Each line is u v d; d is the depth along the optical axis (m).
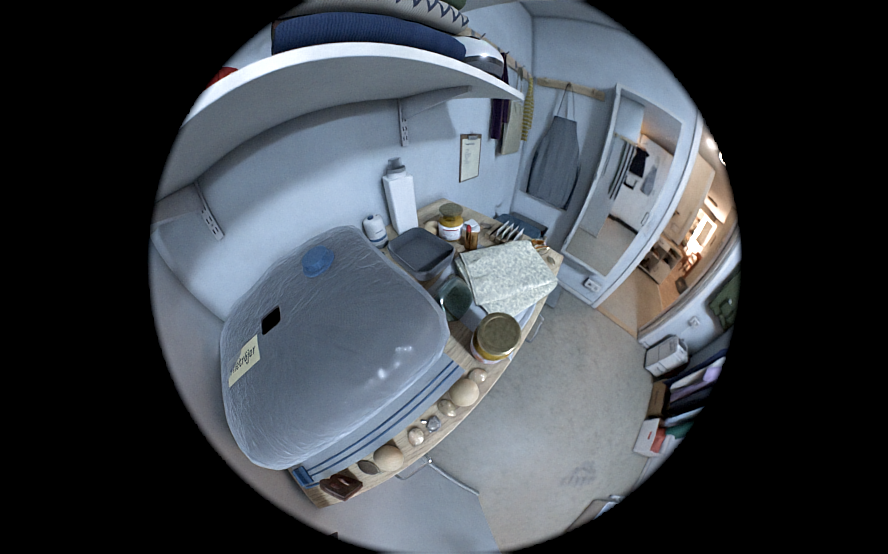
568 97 0.565
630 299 1.287
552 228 1.300
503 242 0.485
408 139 0.440
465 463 0.554
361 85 0.151
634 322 1.071
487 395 0.902
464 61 0.167
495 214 1.305
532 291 0.367
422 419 0.205
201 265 0.111
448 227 0.456
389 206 0.498
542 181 1.095
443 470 0.516
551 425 0.663
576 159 0.802
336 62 0.060
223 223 0.152
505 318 0.232
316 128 0.241
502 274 0.384
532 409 0.784
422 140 0.489
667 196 0.383
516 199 1.411
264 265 0.291
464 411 0.215
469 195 0.888
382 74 0.127
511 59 0.415
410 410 0.190
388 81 0.163
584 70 0.330
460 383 0.223
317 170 0.308
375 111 0.318
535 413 0.758
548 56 0.403
